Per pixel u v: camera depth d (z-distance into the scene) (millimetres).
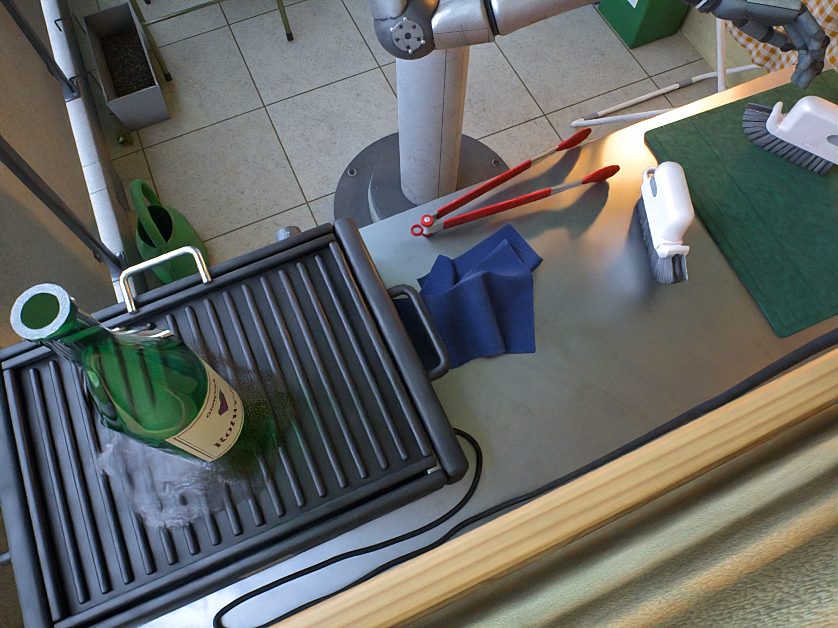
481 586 616
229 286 633
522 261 730
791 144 768
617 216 759
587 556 638
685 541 441
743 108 823
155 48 1858
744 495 516
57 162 1423
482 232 749
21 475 553
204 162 1831
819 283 719
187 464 556
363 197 1727
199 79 1960
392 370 587
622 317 706
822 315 703
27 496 540
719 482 710
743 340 695
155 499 545
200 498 545
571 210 762
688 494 751
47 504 547
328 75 1965
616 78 1963
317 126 1884
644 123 816
